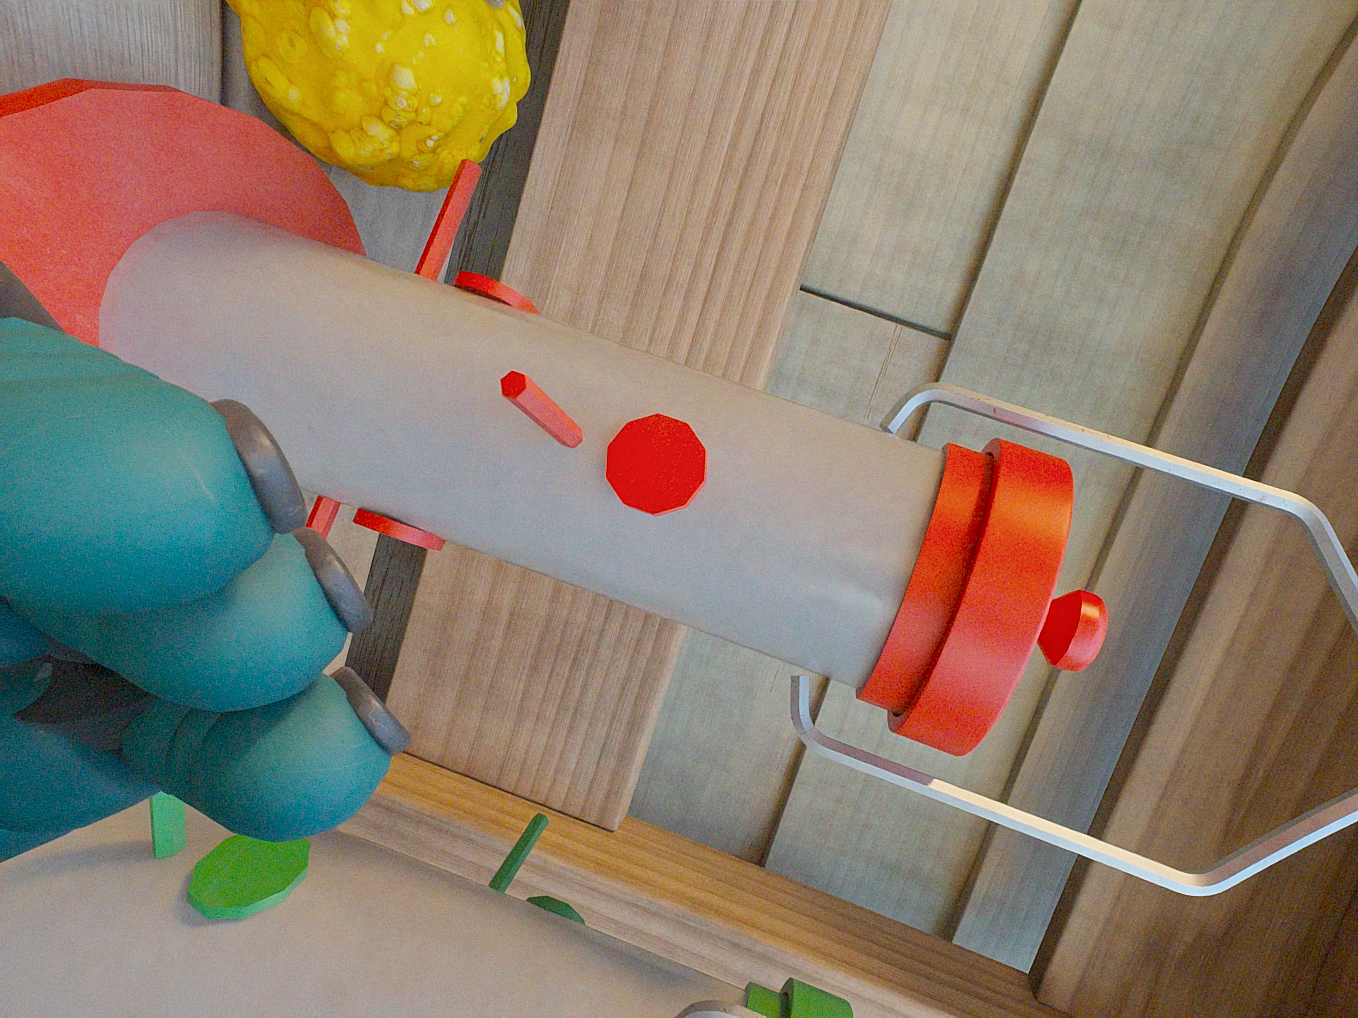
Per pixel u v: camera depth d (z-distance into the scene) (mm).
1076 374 422
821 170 357
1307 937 372
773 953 369
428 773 411
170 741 68
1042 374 423
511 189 450
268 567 59
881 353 435
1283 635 356
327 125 219
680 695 470
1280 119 401
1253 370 408
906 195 422
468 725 413
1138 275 413
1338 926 370
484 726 412
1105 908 382
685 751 475
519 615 402
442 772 415
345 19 201
